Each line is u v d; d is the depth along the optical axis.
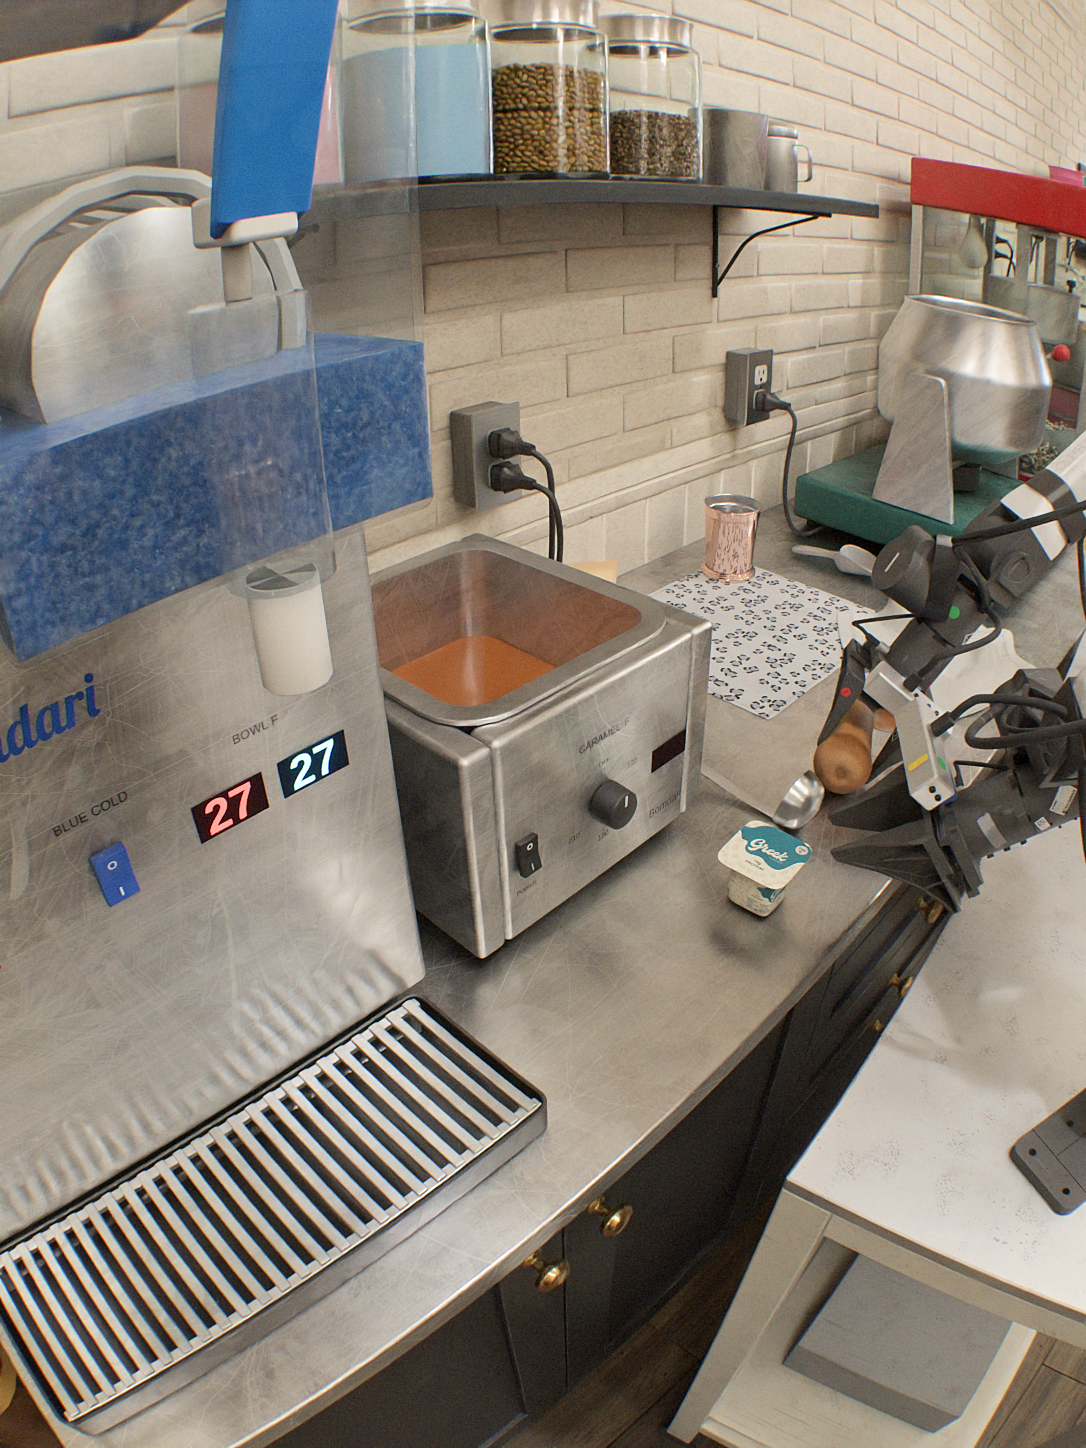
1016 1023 0.588
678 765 0.787
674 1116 0.590
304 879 0.525
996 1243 0.440
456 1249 0.493
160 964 0.464
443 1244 0.496
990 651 1.071
